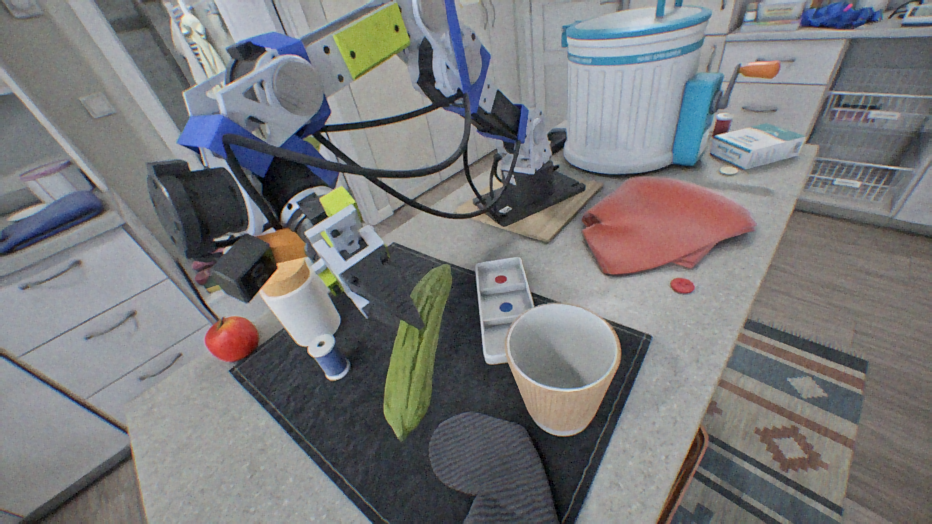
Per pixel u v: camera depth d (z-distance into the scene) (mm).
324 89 310
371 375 465
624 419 372
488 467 346
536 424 379
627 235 585
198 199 264
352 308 574
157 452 431
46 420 1173
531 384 296
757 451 1101
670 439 350
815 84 1621
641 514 307
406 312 270
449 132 2858
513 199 723
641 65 631
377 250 257
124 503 1304
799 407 1178
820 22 1531
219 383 502
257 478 387
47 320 1096
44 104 1325
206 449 424
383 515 336
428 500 340
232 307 1515
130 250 1189
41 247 1019
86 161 1351
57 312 1107
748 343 1391
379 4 365
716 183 688
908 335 1307
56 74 1322
